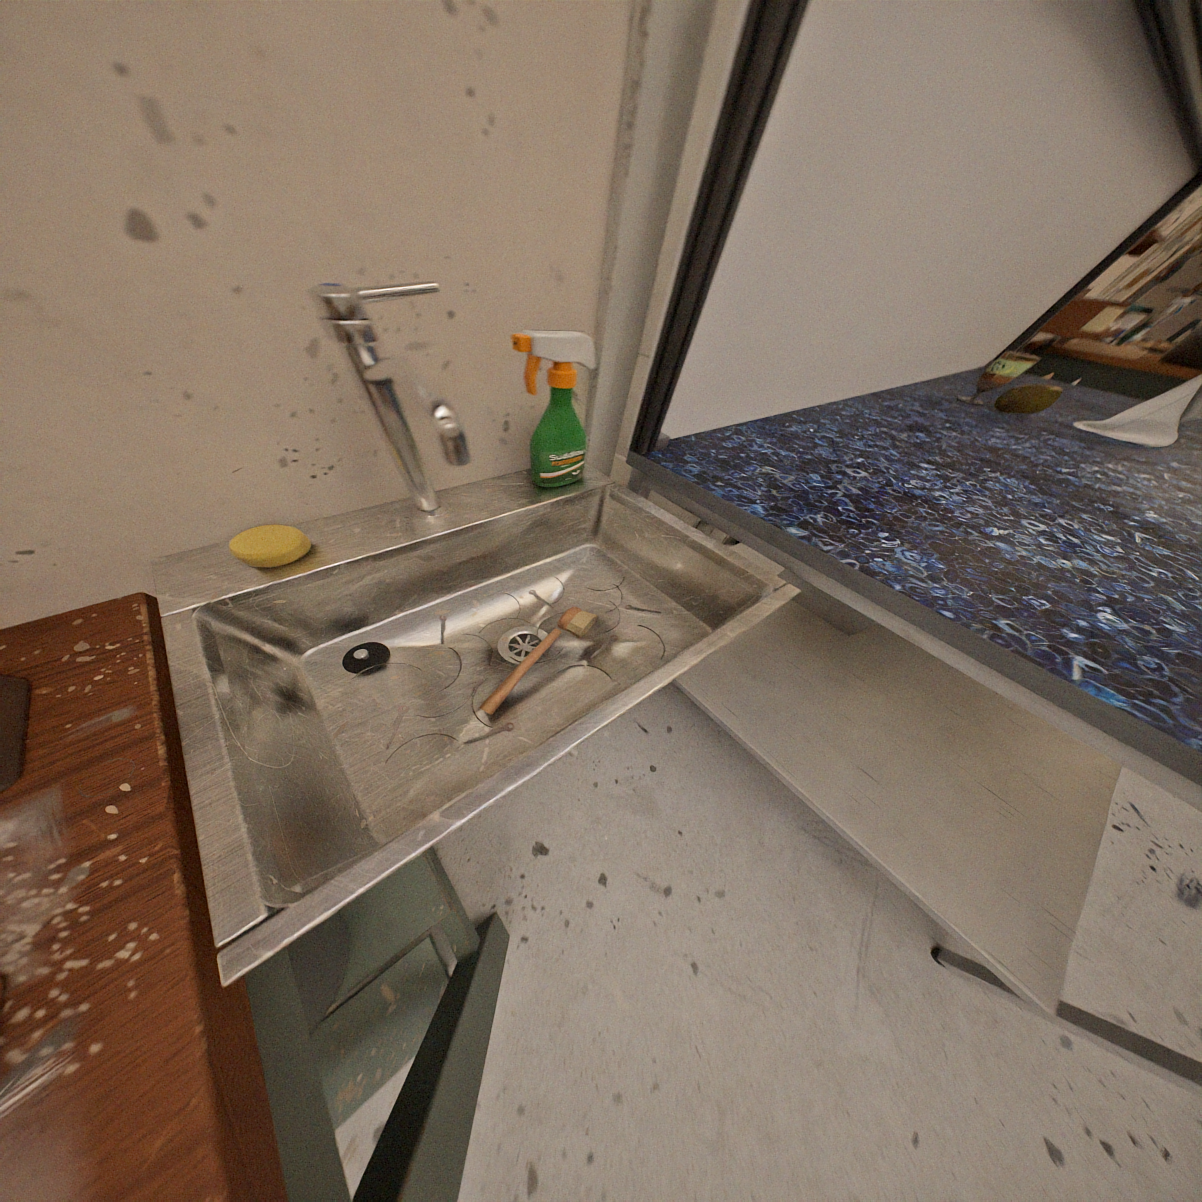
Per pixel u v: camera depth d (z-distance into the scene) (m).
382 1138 0.306
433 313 0.327
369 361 0.275
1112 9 0.388
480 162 0.267
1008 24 0.340
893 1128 0.585
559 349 0.353
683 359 0.434
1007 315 1.009
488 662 0.469
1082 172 0.618
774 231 0.387
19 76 0.165
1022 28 0.351
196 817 0.212
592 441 0.565
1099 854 0.893
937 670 1.013
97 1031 0.182
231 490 0.353
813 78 0.291
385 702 0.419
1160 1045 0.474
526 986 0.661
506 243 0.315
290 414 0.329
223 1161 0.162
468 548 0.475
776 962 0.710
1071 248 0.864
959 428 0.778
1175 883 0.863
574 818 0.855
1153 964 0.755
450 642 0.486
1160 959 0.762
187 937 0.207
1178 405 0.759
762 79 0.252
